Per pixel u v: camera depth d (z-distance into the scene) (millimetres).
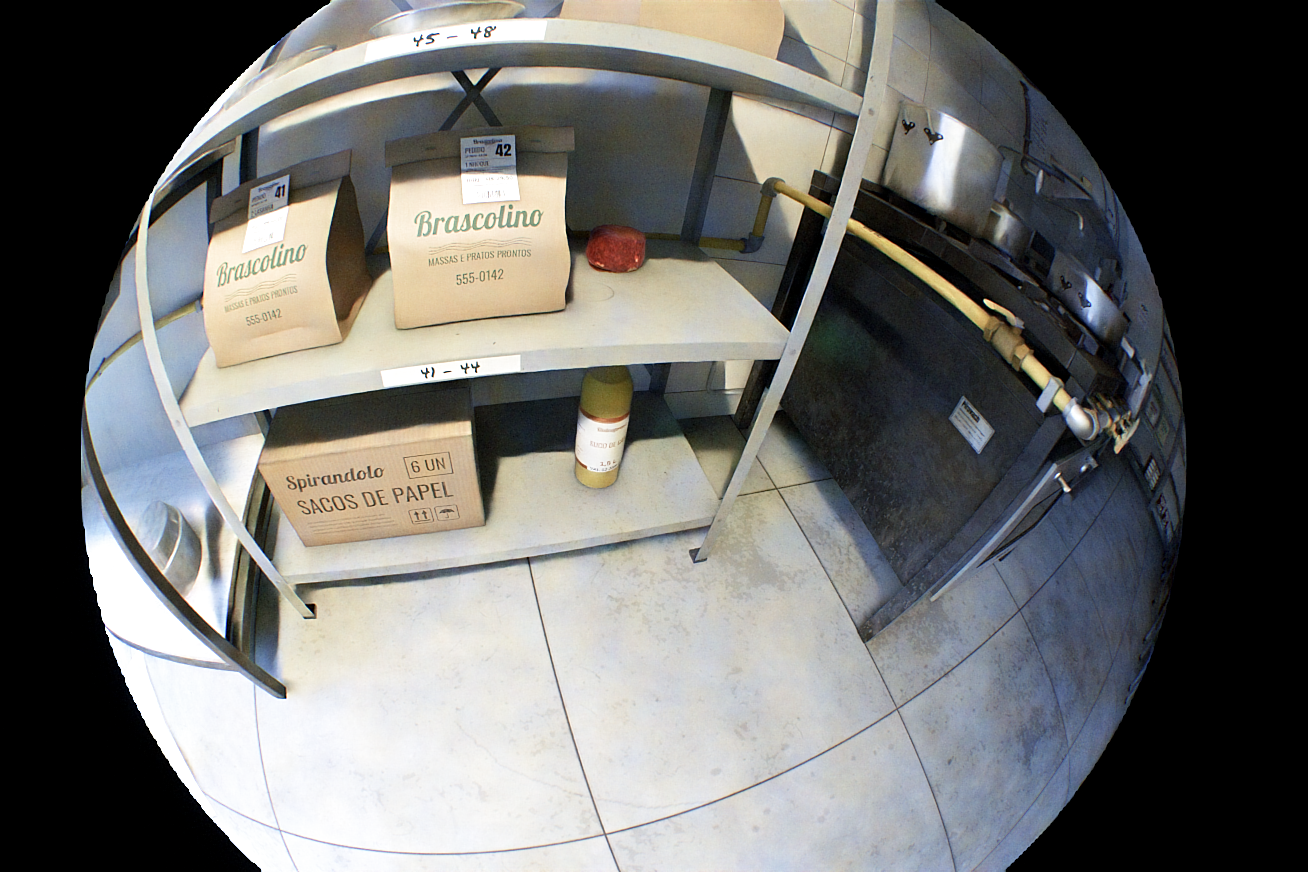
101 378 410
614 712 744
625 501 874
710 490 924
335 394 445
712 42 281
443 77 518
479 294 509
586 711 738
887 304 777
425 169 423
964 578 742
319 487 597
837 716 766
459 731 667
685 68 377
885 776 662
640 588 937
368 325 503
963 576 709
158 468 647
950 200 610
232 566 575
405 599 826
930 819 563
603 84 623
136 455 683
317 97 335
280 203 349
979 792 582
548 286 535
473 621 825
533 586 905
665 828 593
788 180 859
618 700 761
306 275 393
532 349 500
